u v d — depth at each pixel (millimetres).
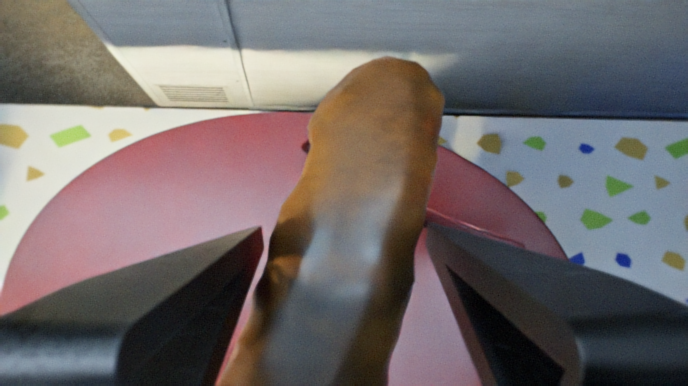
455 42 923
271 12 809
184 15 816
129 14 811
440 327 219
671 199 505
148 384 101
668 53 979
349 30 873
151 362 105
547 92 1197
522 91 1189
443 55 980
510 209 212
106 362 68
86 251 228
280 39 906
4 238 444
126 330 71
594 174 504
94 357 68
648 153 514
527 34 893
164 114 480
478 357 110
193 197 222
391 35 893
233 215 222
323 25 854
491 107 1309
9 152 461
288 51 957
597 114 1345
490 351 107
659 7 802
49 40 1331
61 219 228
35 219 229
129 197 224
